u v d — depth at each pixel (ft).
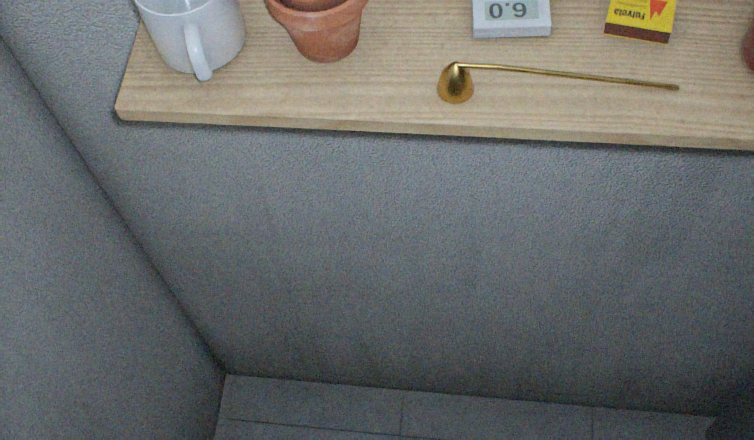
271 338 5.811
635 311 4.752
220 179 4.037
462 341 5.443
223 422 6.449
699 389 5.688
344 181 3.918
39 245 3.690
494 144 3.522
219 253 4.743
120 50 3.275
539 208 3.919
